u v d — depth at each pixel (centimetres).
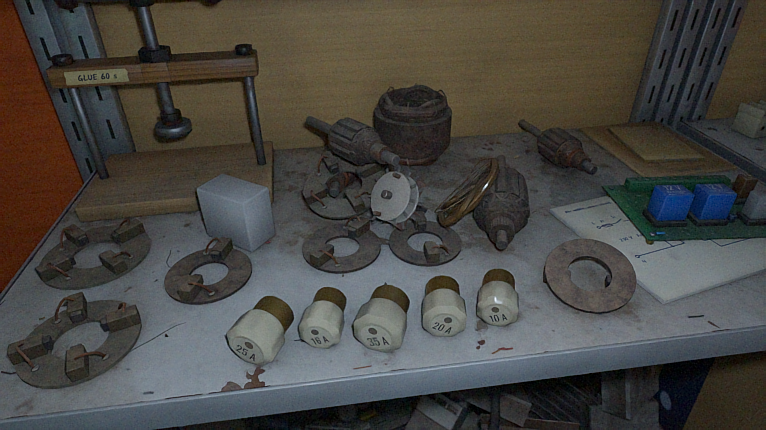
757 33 67.3
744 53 68.7
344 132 46.9
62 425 31.8
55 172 67.0
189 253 45.7
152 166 57.1
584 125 71.3
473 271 43.0
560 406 68.9
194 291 39.8
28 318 38.8
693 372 73.8
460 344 35.9
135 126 62.3
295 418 69.8
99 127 60.1
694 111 70.9
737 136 66.3
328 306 35.3
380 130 57.7
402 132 55.8
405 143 56.4
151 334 37.2
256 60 49.7
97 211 50.0
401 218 45.3
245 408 33.5
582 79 67.4
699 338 36.4
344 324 37.8
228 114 63.1
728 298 39.7
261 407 33.6
